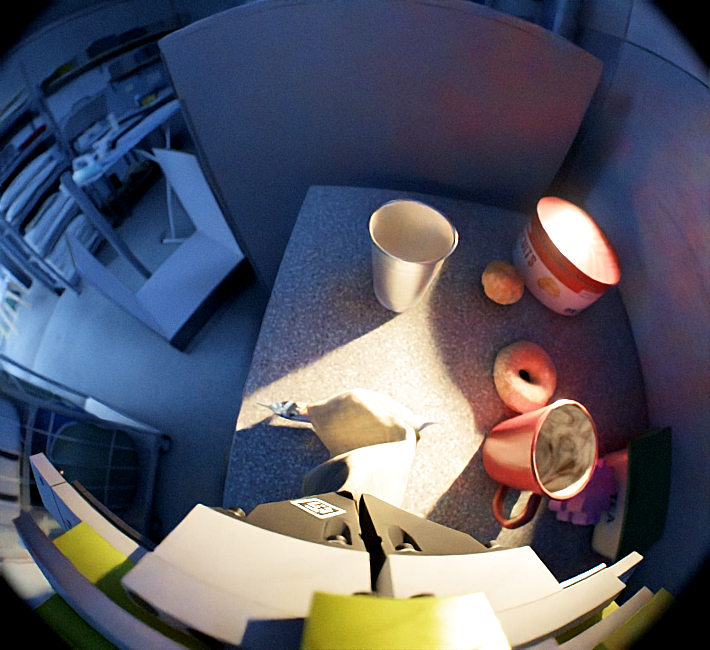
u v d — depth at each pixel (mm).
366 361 276
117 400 1090
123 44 902
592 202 376
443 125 343
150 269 1540
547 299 288
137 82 1586
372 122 361
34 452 397
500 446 189
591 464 129
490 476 203
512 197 435
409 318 298
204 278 1197
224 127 375
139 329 1311
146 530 663
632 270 280
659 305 215
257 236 657
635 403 220
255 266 785
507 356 247
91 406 905
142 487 752
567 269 238
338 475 114
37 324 1351
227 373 1189
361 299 312
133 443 823
